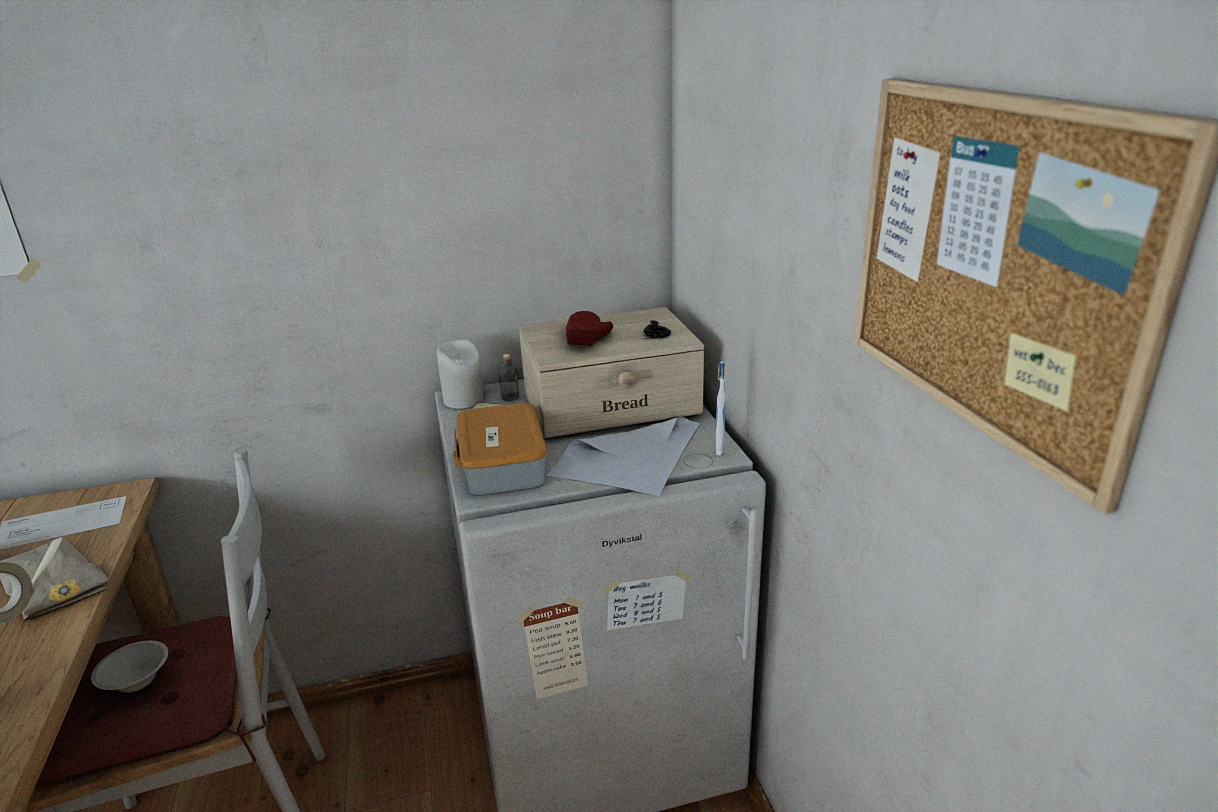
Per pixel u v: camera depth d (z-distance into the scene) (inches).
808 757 60.01
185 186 61.07
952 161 34.53
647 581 58.35
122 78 57.17
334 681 83.78
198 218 62.23
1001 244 32.43
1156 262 25.90
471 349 69.22
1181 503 26.74
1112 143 26.83
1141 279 26.52
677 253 72.04
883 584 45.96
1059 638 33.09
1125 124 26.04
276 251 64.71
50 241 60.28
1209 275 24.66
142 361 65.60
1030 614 34.55
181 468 70.19
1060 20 28.60
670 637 61.30
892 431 42.78
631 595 58.52
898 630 45.11
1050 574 33.05
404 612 82.60
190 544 73.39
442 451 76.02
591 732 63.40
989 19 31.85
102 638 75.07
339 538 77.08
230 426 69.75
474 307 70.92
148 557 68.49
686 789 69.31
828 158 45.01
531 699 60.29
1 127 56.54
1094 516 30.38
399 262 67.59
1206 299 24.87
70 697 53.05
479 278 69.94
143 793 75.12
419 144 64.10
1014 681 36.19
